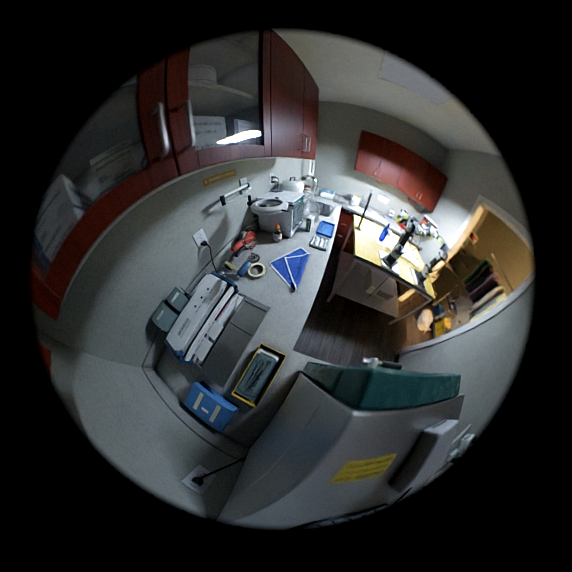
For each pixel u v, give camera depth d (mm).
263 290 663
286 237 926
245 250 845
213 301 449
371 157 792
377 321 1380
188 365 399
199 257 578
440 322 875
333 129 791
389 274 798
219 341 425
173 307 424
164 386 270
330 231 993
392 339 1185
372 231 1117
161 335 400
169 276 427
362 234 1052
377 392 70
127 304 221
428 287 668
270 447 101
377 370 88
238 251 769
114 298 159
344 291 1427
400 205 1220
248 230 775
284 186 860
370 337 1262
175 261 439
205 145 120
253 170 607
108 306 129
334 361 1146
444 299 1052
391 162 672
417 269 805
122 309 196
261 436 202
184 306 435
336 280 1522
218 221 599
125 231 162
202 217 488
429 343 546
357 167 1031
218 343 419
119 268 173
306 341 1310
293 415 175
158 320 316
